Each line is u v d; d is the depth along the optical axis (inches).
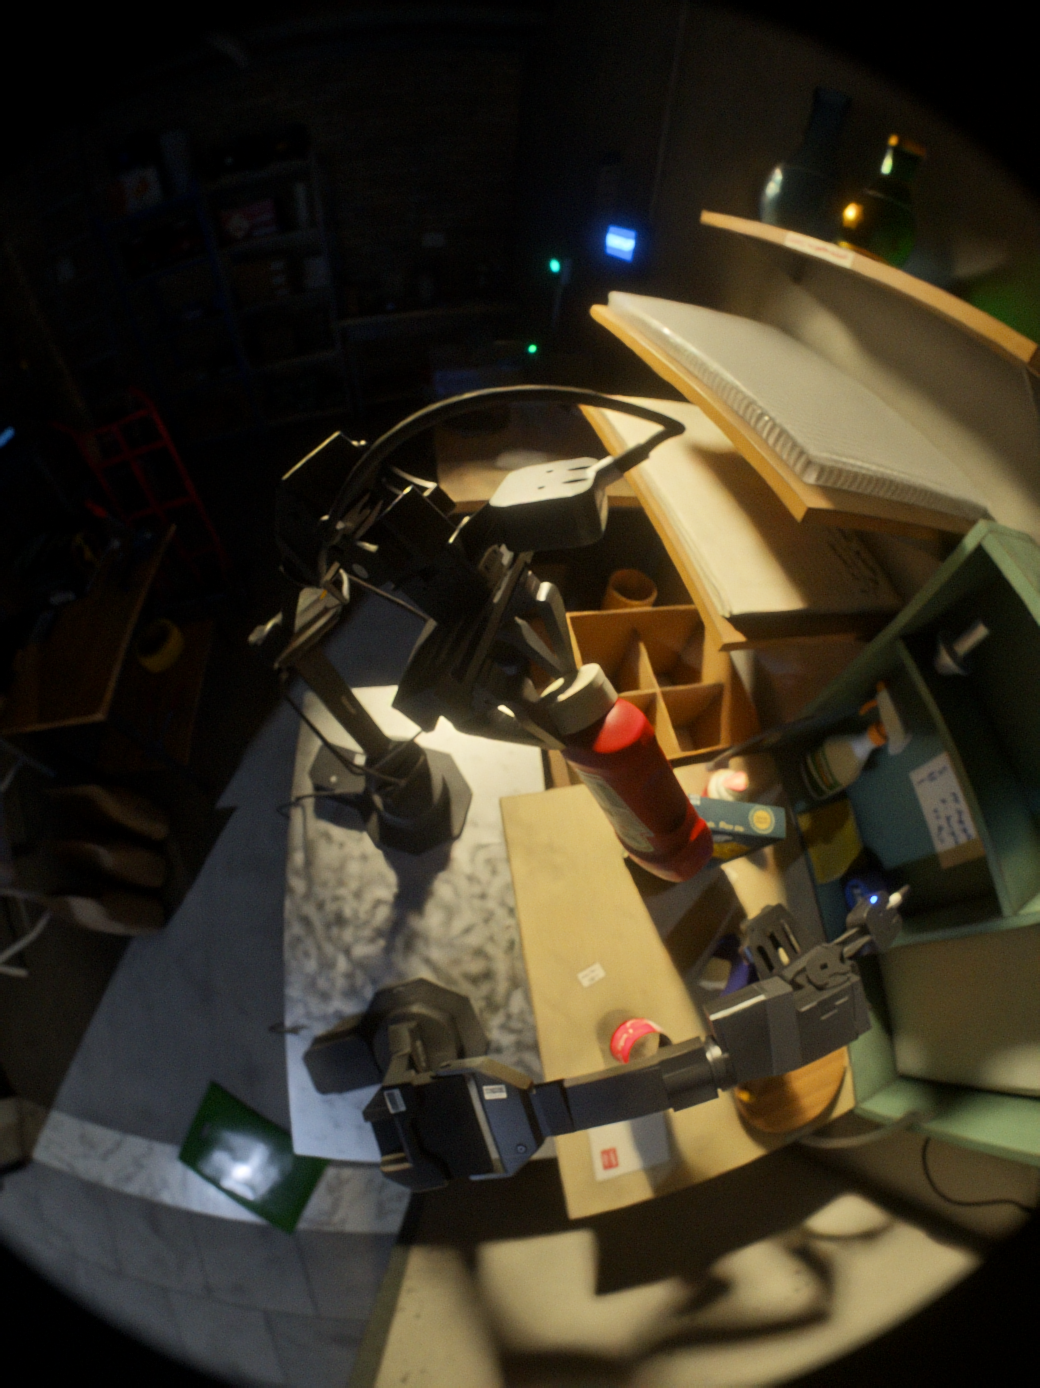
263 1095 37.31
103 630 38.95
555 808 24.42
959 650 13.65
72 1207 20.87
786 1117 14.53
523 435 43.10
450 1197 28.08
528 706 9.73
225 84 29.25
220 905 49.15
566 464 7.85
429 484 8.87
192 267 67.04
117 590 41.99
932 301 7.34
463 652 10.57
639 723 10.92
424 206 69.62
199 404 102.99
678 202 25.05
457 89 42.91
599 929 21.19
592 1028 18.59
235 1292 20.35
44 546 37.78
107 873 39.81
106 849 38.35
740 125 14.03
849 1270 8.52
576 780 39.06
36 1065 31.46
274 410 106.64
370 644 70.23
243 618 72.52
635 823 11.63
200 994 42.81
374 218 70.17
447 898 28.81
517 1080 10.32
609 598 43.79
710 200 21.46
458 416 40.48
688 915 21.49
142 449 46.76
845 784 22.17
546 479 7.55
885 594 18.80
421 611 73.80
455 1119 9.71
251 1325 17.56
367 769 24.22
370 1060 21.34
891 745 18.40
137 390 37.64
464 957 26.86
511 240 80.81
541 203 56.77
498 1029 24.48
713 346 19.26
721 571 18.35
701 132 17.49
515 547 7.83
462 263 85.43
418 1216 24.52
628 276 38.86
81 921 35.41
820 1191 16.74
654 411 5.74
